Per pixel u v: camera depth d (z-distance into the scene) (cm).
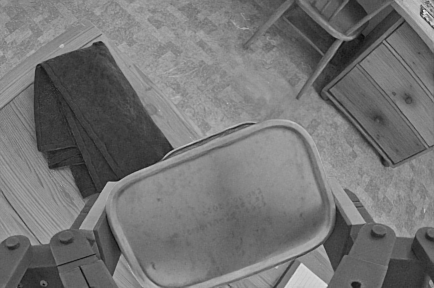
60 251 8.1
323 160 153.1
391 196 160.0
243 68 157.6
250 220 10.7
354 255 7.9
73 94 43.3
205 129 139.5
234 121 145.2
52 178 41.4
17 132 41.7
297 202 10.6
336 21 126.5
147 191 10.6
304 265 48.4
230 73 154.1
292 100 160.0
